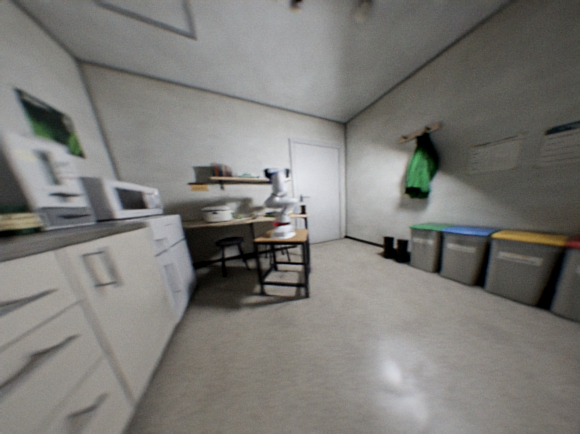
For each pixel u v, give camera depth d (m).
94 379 0.337
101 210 0.583
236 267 1.503
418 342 0.631
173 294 0.765
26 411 0.235
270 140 1.693
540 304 0.806
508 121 0.912
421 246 1.225
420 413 0.424
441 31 0.980
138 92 1.191
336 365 0.560
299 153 1.873
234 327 0.760
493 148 0.978
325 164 2.066
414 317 0.763
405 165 1.477
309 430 0.403
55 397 0.270
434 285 1.027
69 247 0.335
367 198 1.957
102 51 0.994
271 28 0.914
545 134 0.814
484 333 0.656
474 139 1.046
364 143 1.862
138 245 0.561
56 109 0.849
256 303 0.936
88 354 0.334
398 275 1.185
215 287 1.149
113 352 0.392
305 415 0.432
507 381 0.486
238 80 1.279
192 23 0.867
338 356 0.592
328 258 1.614
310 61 1.141
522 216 0.922
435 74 1.173
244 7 0.811
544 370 0.510
